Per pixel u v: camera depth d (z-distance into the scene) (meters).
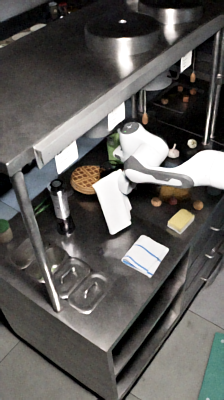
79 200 1.727
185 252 1.546
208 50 1.799
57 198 1.449
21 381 1.986
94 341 1.268
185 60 1.315
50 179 3.093
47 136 0.895
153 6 1.320
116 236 1.577
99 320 1.322
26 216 0.985
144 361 1.860
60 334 1.457
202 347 2.083
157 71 1.143
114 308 1.352
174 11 1.301
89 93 1.007
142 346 1.917
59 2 3.524
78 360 1.565
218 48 1.585
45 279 1.198
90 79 1.061
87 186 1.698
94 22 1.208
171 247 1.525
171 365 2.022
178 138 2.005
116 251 1.525
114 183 1.501
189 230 1.580
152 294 1.397
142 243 1.516
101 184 1.471
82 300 1.379
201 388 1.909
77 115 0.949
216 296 2.304
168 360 2.043
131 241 1.556
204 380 1.939
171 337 2.138
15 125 0.923
